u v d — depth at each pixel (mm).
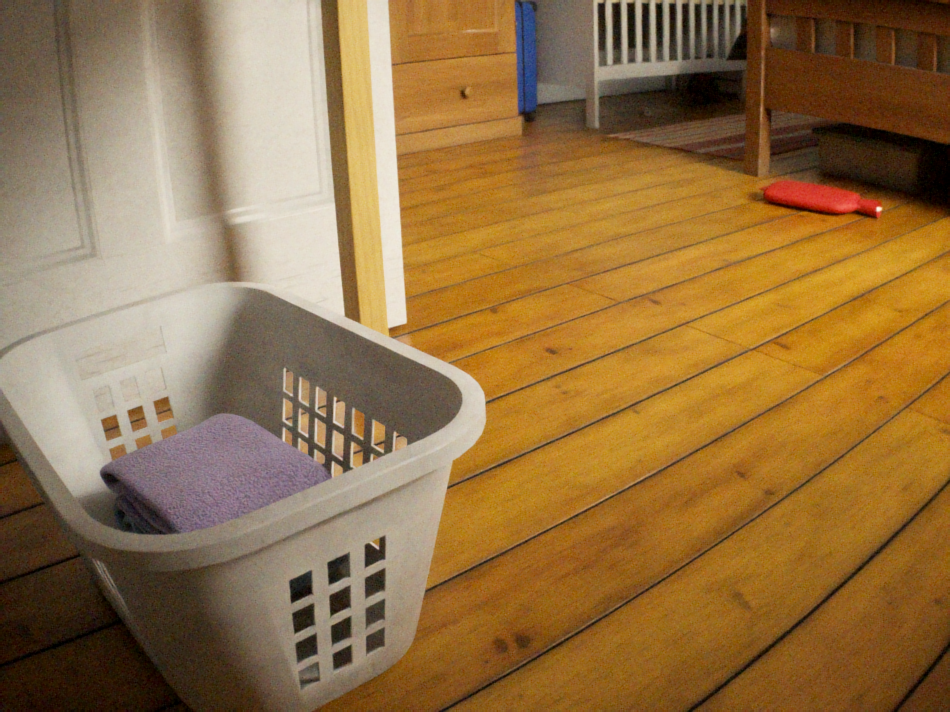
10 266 1102
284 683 671
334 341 880
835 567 860
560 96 4105
